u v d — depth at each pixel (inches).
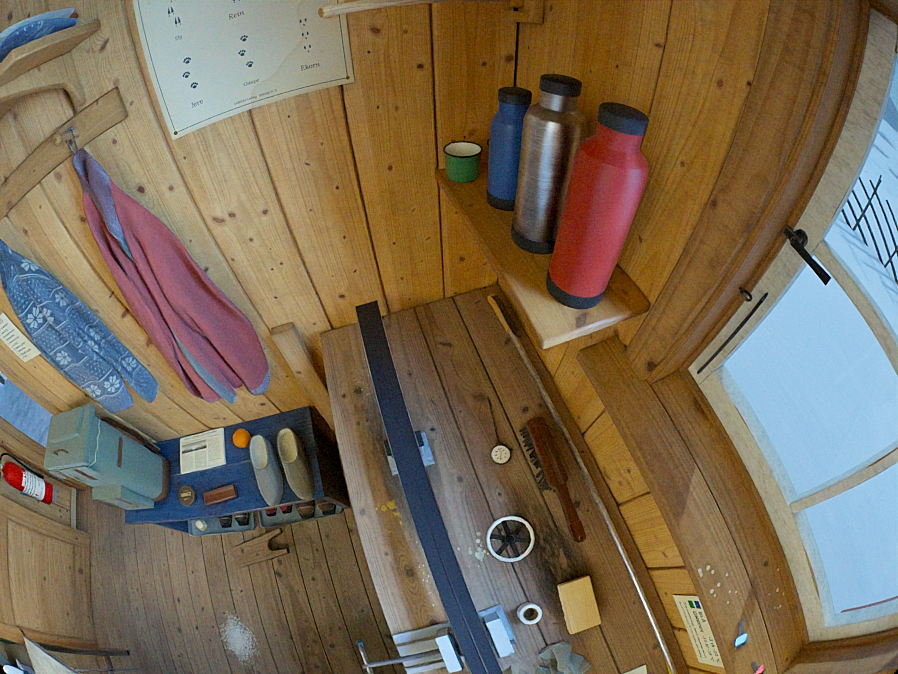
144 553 44.01
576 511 23.83
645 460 16.73
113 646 24.81
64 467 22.52
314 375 41.03
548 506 26.70
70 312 21.15
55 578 23.15
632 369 20.40
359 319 34.32
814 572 8.25
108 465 28.11
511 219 22.59
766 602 9.56
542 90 13.72
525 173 17.04
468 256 37.91
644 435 17.65
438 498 27.57
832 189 7.49
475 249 37.44
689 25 8.63
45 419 58.95
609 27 12.82
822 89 4.78
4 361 18.76
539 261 20.03
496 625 17.97
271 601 43.55
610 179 11.79
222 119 18.59
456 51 20.73
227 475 42.49
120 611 32.48
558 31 16.55
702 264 13.09
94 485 28.65
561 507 26.55
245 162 21.85
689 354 18.46
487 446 30.42
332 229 29.58
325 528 53.52
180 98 15.81
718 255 12.03
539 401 33.00
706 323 15.13
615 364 20.69
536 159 15.89
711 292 13.22
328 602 44.79
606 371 20.41
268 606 42.82
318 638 40.11
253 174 22.86
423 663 17.63
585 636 19.01
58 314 18.62
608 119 10.70
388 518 26.45
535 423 28.46
